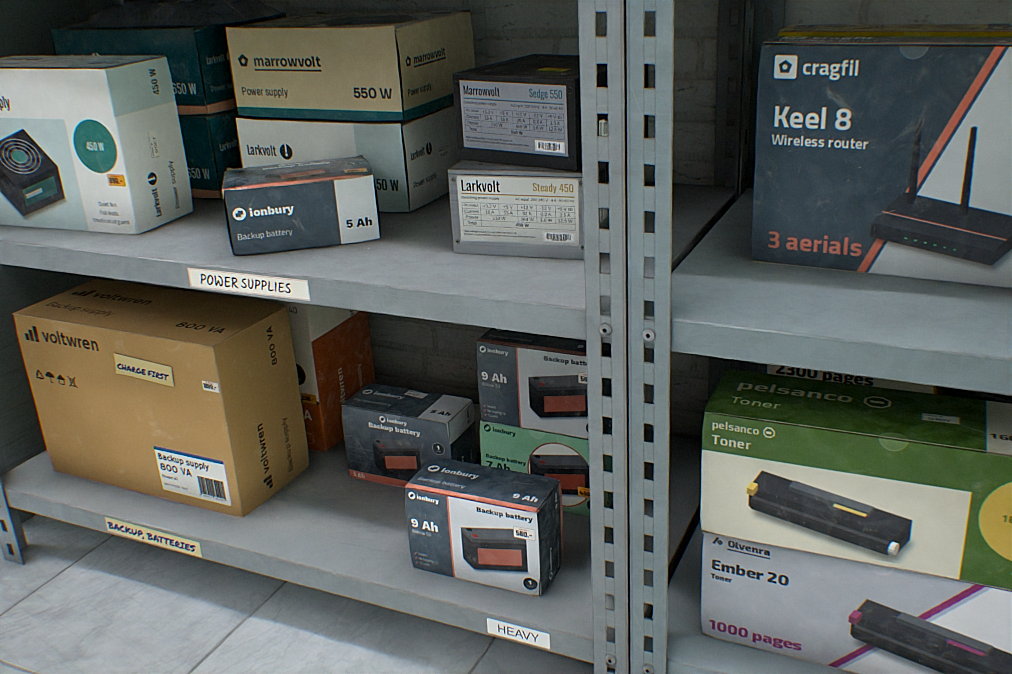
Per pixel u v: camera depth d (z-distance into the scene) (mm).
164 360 1167
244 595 1267
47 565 1349
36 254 1115
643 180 780
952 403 870
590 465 900
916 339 755
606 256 975
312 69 1132
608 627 995
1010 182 813
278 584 1285
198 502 1236
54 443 1320
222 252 1048
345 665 1138
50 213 1158
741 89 1123
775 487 876
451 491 1047
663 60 739
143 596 1275
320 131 1157
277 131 1180
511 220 975
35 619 1242
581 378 1112
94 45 1241
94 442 1281
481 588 1063
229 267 1001
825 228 896
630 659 964
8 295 1384
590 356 859
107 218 1130
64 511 1272
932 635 870
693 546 1115
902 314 802
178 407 1187
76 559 1359
